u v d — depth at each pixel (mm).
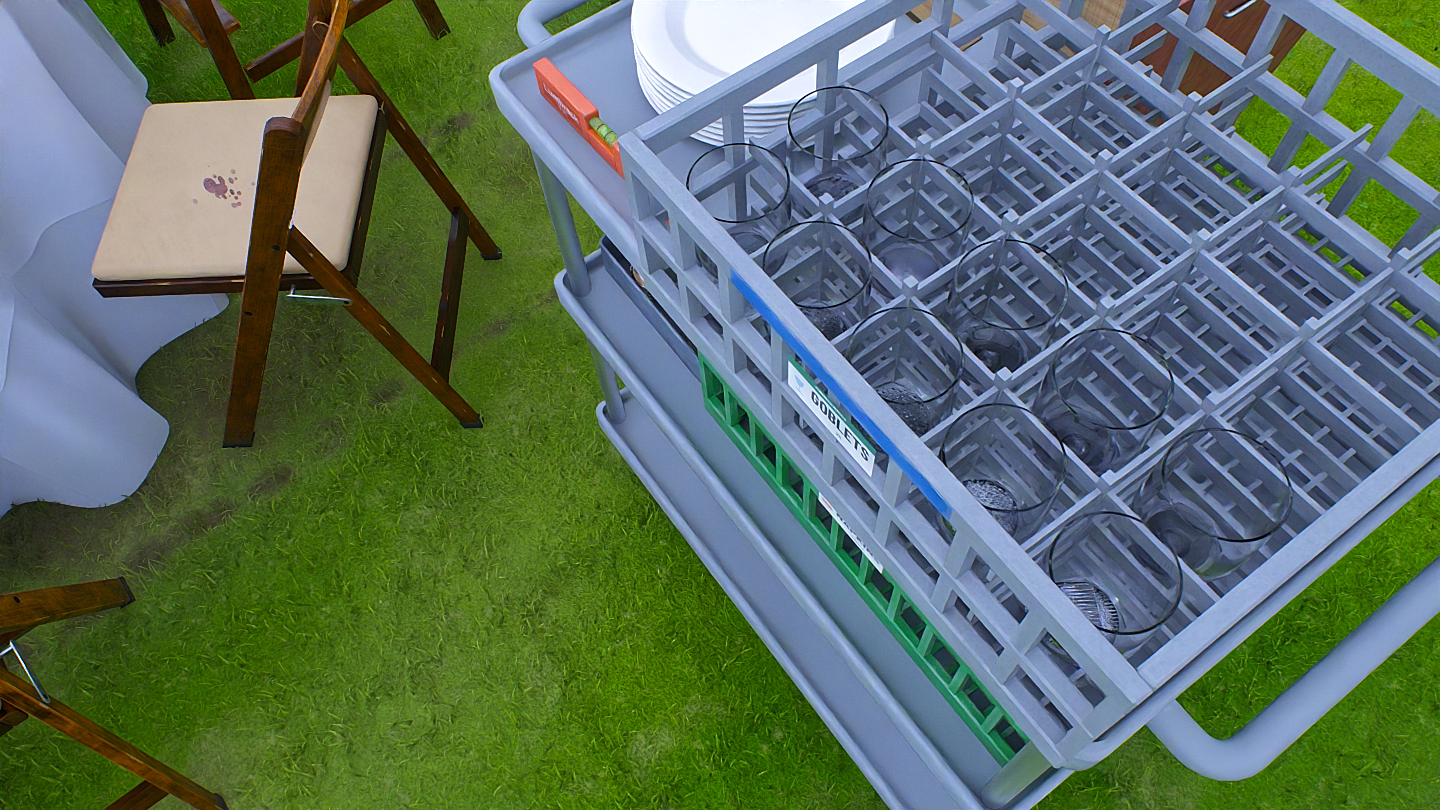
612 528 1808
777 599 1525
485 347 2001
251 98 2189
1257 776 1564
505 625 1734
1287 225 871
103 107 1922
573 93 1011
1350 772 1561
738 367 834
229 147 1647
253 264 1444
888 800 1373
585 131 1018
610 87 1068
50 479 1768
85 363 1760
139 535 1846
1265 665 1642
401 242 2134
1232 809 1545
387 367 1990
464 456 1876
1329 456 763
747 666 1682
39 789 1643
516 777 1609
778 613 1515
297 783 1628
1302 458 834
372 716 1665
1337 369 710
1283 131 2160
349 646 1730
